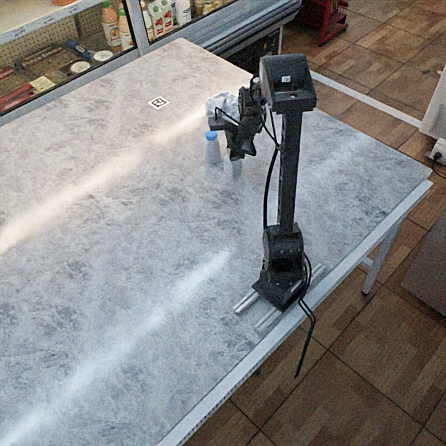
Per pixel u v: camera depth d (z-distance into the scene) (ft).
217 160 4.864
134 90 5.813
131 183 4.721
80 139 5.210
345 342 6.259
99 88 5.866
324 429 5.542
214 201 4.521
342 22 11.783
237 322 3.656
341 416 5.634
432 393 5.778
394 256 7.163
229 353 3.489
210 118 4.242
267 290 3.696
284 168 2.913
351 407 5.699
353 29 11.849
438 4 12.644
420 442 5.411
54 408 3.262
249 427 5.584
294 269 3.561
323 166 4.799
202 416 3.205
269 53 9.759
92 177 4.797
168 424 3.168
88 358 3.499
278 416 5.657
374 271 6.210
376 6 12.653
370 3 12.780
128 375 3.402
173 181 4.722
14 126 5.404
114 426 3.170
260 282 3.708
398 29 11.786
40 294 3.884
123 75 6.047
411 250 7.234
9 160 5.012
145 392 3.316
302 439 5.477
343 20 11.727
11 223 4.415
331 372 5.995
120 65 6.796
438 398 5.736
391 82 10.244
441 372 5.949
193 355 3.488
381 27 11.877
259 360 3.466
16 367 3.470
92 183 4.739
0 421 3.214
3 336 3.640
